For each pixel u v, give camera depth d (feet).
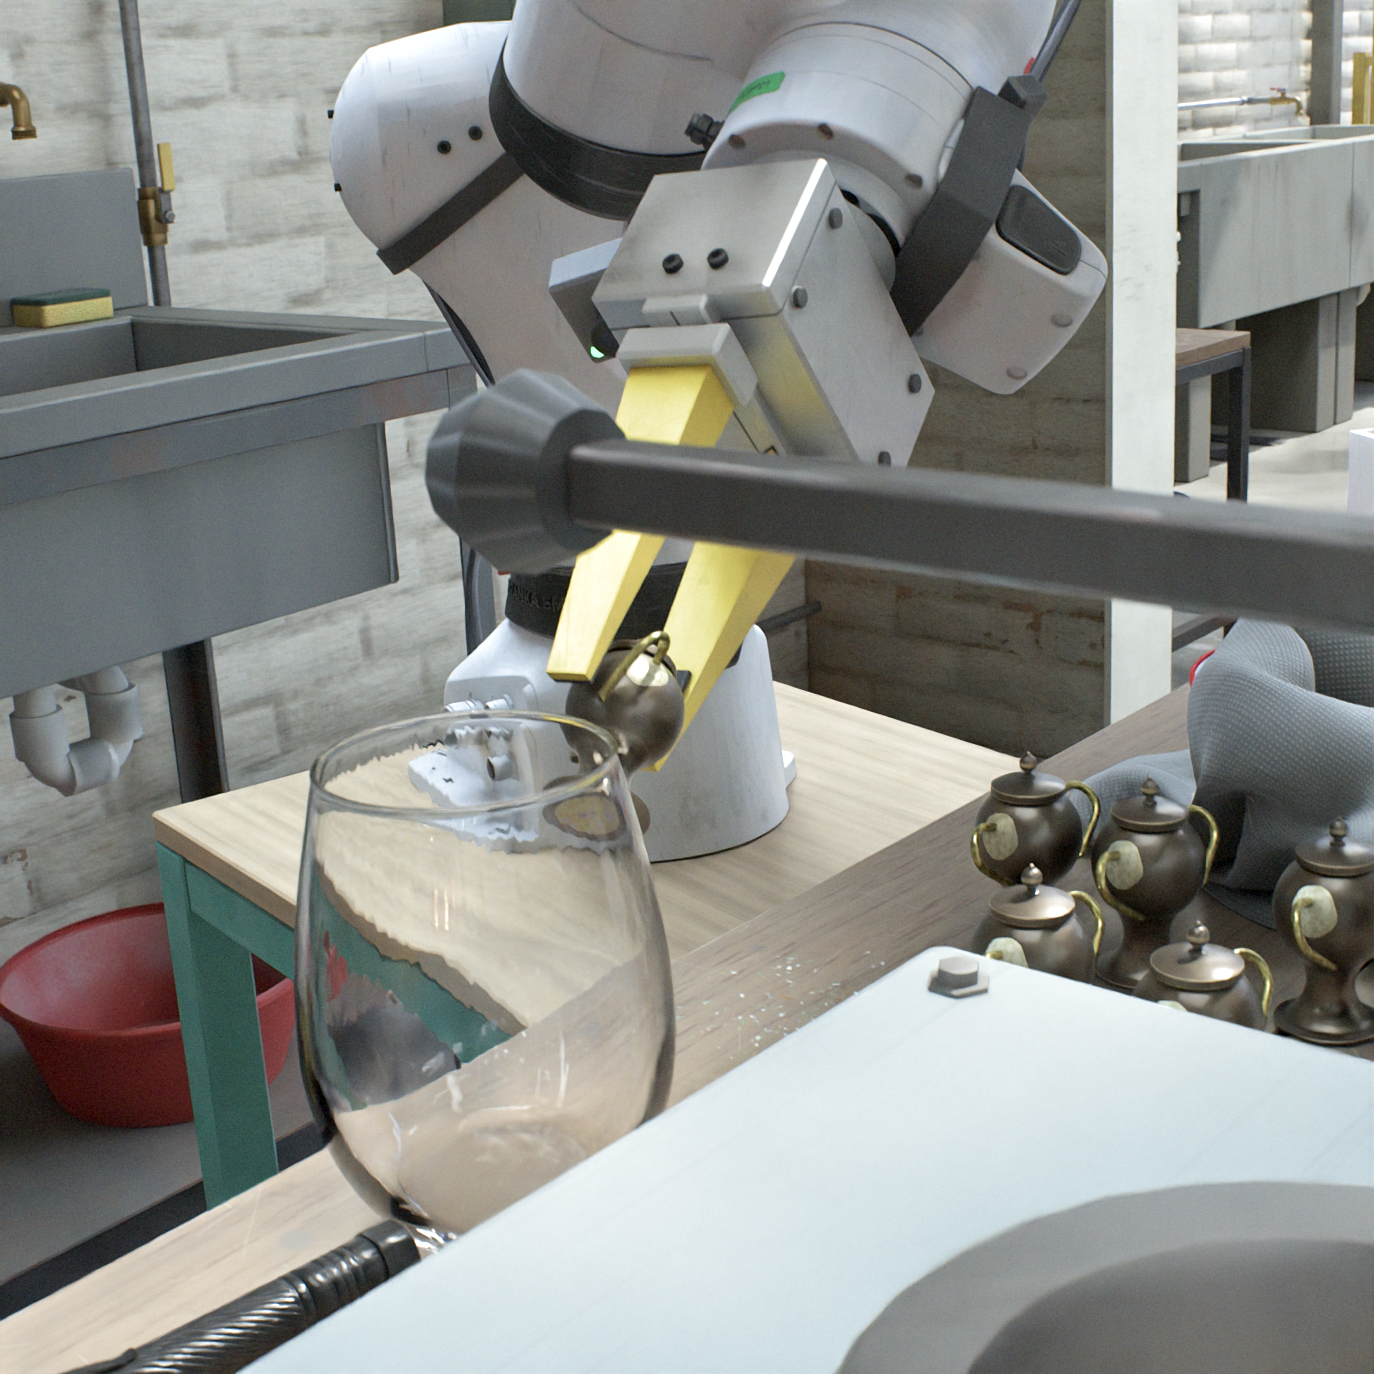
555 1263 1.172
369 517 6.896
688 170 2.459
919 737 3.764
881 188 2.073
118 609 6.186
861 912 2.164
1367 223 19.529
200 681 8.369
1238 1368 0.759
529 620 3.264
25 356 7.298
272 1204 1.658
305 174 8.724
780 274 1.891
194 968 3.585
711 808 3.265
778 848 3.275
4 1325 1.509
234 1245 1.602
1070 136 10.024
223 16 8.268
